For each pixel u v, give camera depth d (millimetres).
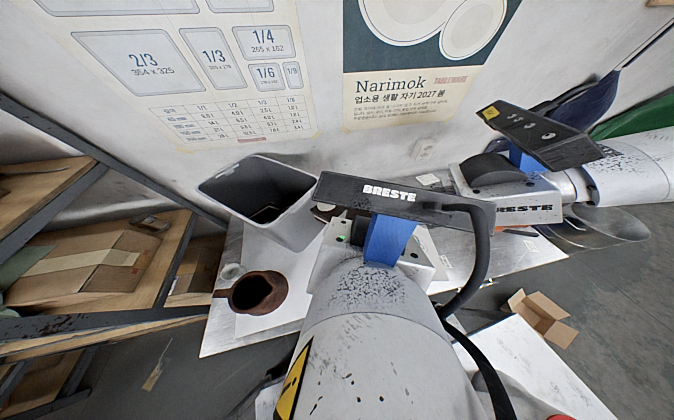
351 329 76
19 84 352
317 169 776
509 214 183
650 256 1319
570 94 148
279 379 806
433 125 700
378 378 59
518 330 545
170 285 577
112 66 358
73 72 354
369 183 128
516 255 643
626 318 1060
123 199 677
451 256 647
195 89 423
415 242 181
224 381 921
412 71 499
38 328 316
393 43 431
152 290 539
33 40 309
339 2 351
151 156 548
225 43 366
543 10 441
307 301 556
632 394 851
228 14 332
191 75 398
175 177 640
